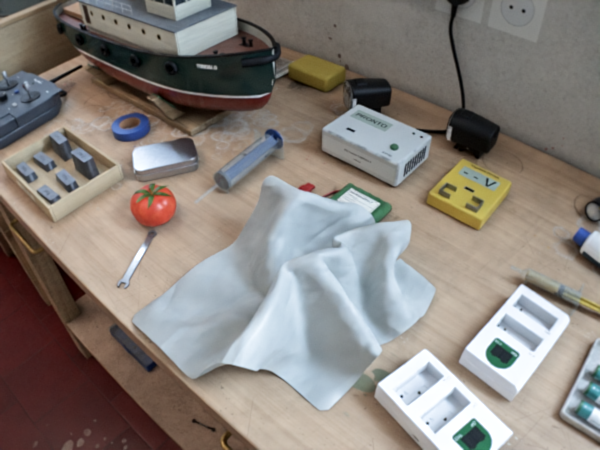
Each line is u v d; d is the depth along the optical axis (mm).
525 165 706
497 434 404
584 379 460
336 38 901
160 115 811
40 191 688
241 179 701
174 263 597
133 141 780
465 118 693
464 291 550
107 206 674
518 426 434
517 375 443
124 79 800
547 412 441
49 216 659
